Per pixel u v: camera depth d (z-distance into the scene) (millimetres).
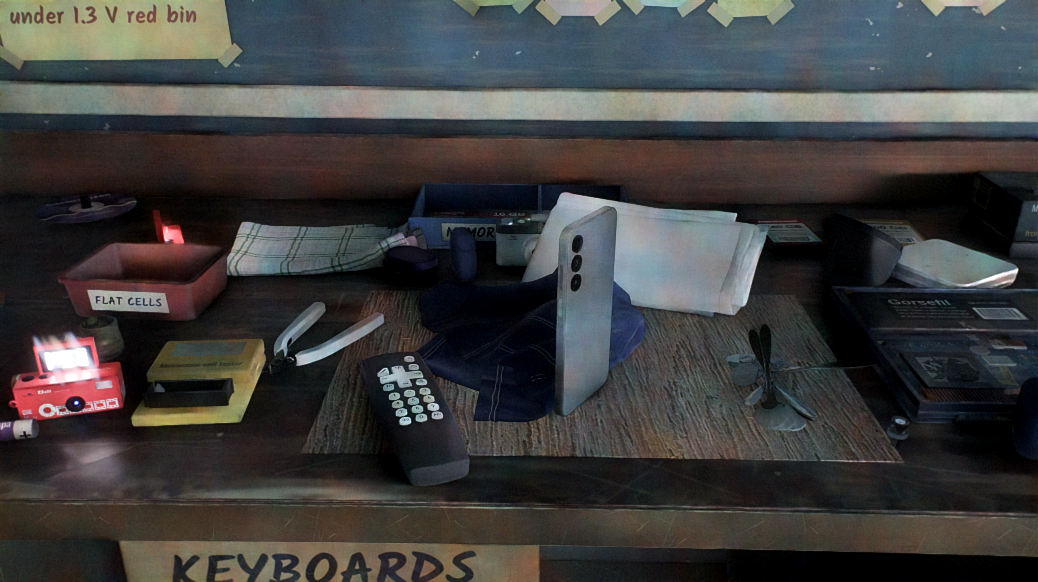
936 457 673
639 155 1199
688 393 754
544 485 637
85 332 753
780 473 652
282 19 1156
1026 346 806
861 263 949
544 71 1178
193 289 864
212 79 1190
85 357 722
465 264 949
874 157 1195
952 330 829
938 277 940
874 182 1209
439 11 1148
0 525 627
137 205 1203
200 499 622
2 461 663
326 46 1169
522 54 1169
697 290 835
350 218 1162
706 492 631
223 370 737
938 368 758
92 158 1214
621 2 1140
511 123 1207
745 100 1166
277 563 890
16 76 1194
